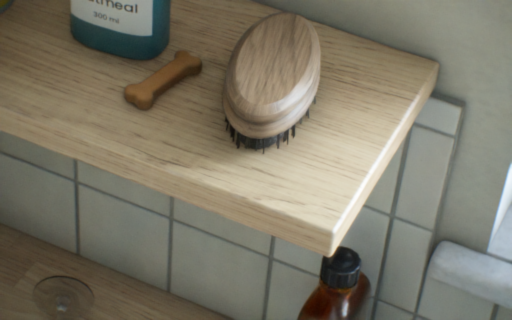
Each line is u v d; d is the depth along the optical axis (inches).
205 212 45.78
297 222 32.33
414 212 41.30
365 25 38.15
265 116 32.80
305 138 34.64
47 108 34.85
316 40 35.22
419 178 40.34
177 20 38.30
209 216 45.81
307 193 33.02
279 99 33.06
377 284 44.22
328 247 32.37
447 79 38.00
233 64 34.11
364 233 42.88
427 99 38.35
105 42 36.48
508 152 38.61
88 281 49.80
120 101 35.28
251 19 38.59
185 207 46.10
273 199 32.76
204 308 49.16
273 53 34.52
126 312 48.75
